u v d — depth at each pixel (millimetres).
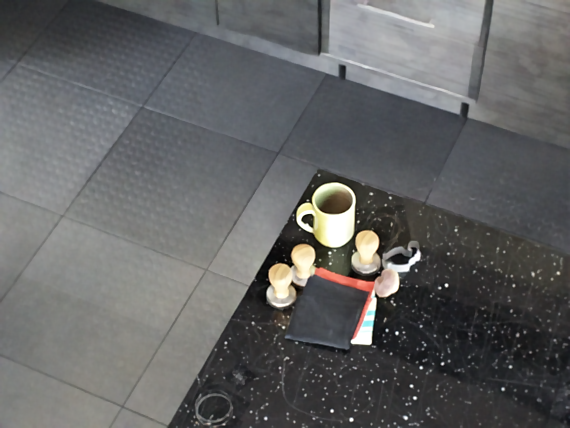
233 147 3756
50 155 3754
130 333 3329
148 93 3914
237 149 3750
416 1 3418
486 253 2331
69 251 3515
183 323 3346
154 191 3651
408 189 3631
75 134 3807
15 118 3858
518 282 2286
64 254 3508
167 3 3936
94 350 3297
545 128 3695
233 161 3719
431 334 2217
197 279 3440
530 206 3578
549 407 2115
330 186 2316
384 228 2376
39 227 3574
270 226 3554
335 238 2318
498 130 3774
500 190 3620
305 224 2387
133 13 4160
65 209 3615
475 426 2095
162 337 3318
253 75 3954
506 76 3504
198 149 3754
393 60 3673
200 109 3863
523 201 3591
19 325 3355
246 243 3517
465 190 3623
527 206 3578
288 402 2135
